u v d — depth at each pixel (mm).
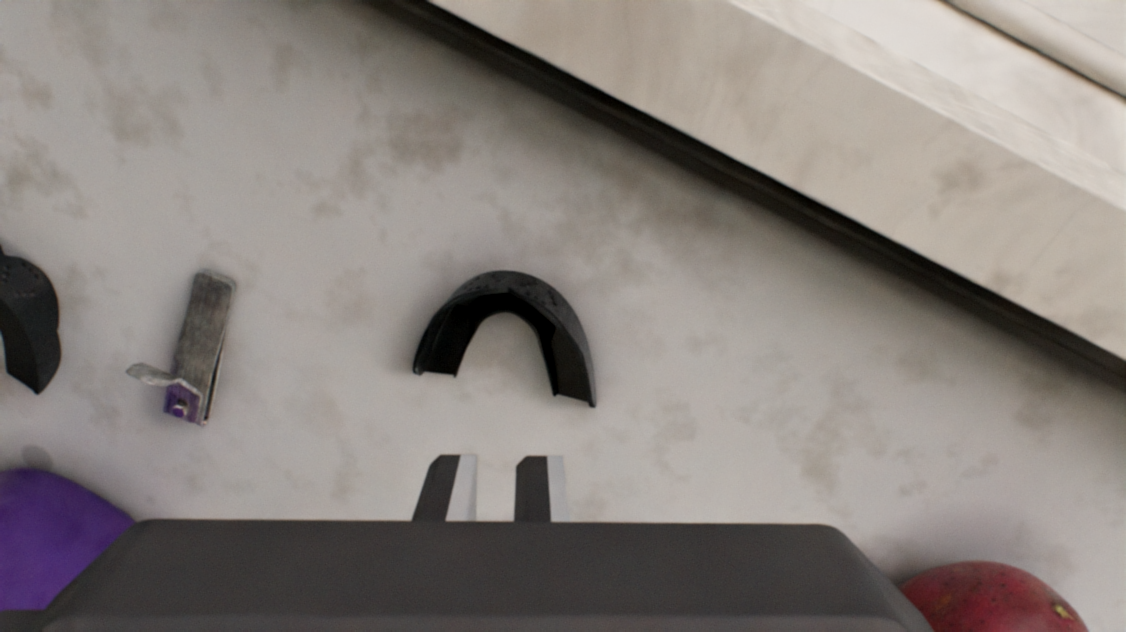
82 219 330
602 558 119
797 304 301
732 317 307
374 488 366
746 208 291
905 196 249
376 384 343
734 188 295
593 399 320
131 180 320
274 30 287
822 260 293
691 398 324
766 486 335
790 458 328
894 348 303
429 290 321
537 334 312
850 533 339
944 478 322
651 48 242
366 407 348
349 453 360
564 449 342
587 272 308
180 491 383
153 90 303
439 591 110
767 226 291
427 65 285
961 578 303
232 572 112
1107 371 311
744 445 329
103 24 295
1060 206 243
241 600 107
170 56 297
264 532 122
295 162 307
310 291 329
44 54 303
